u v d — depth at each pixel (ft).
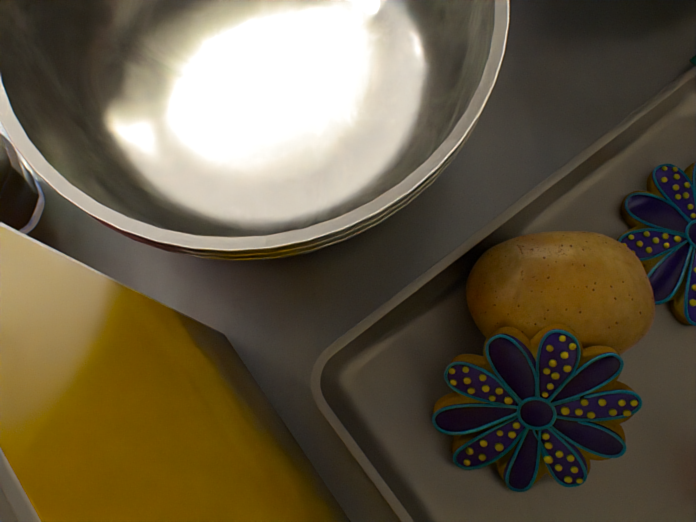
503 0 0.973
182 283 1.279
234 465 0.630
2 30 1.001
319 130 1.289
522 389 1.008
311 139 1.284
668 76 1.376
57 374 0.377
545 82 1.377
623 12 1.417
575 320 0.981
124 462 0.384
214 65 1.331
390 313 1.124
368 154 1.253
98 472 0.342
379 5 1.316
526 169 1.327
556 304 0.986
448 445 1.129
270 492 0.701
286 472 0.876
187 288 1.276
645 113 1.202
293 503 0.779
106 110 1.242
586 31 1.407
